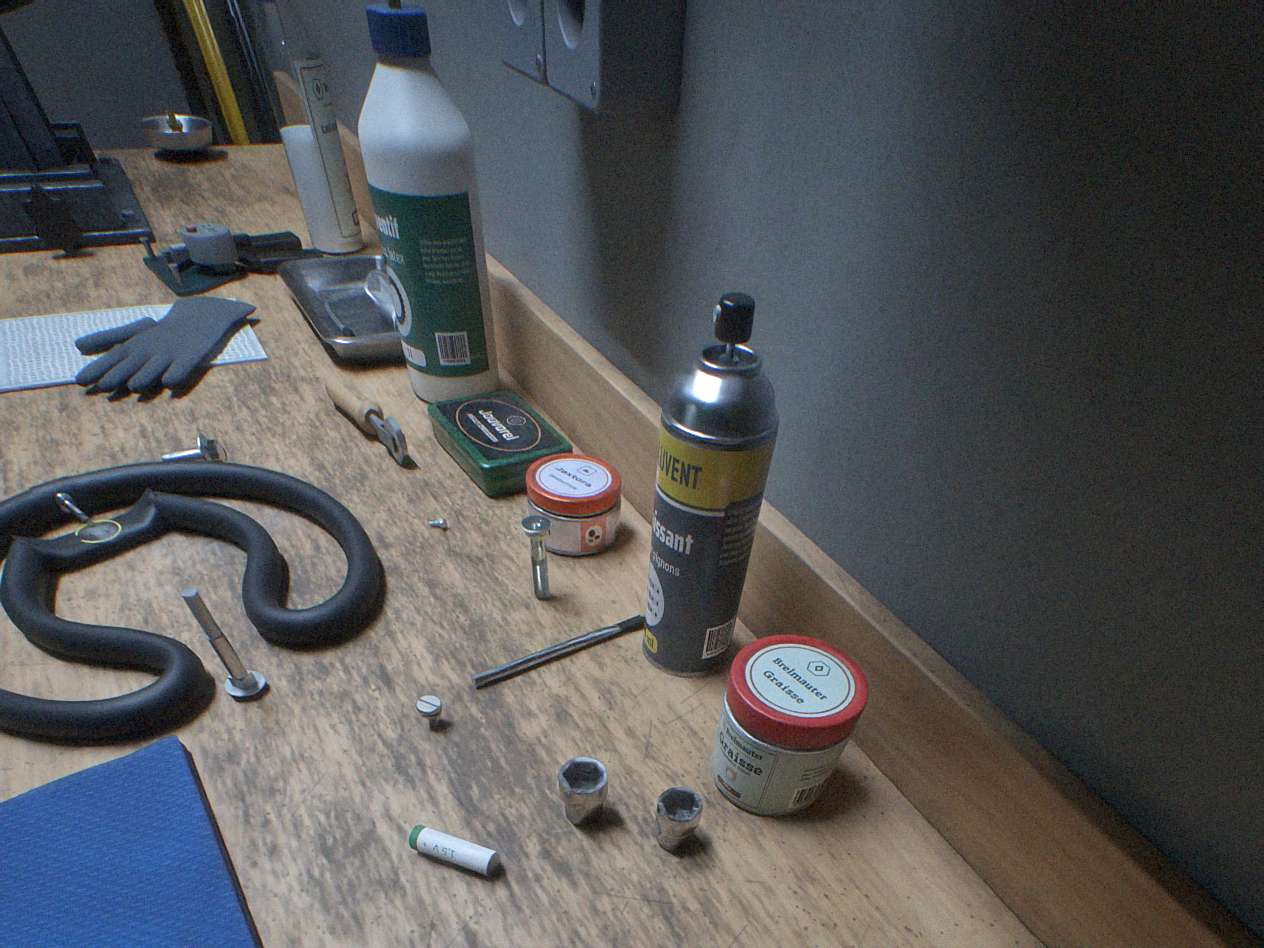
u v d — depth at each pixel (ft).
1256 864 0.803
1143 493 0.757
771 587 1.331
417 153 1.482
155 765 1.124
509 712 1.286
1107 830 0.906
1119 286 0.703
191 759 1.178
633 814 1.169
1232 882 0.835
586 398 1.698
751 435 0.981
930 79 0.783
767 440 1.002
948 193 0.814
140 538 1.488
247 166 3.095
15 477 1.619
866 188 0.902
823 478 1.173
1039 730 0.991
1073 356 0.765
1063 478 0.825
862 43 0.834
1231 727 0.770
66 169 2.418
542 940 1.026
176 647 1.228
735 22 0.978
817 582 1.207
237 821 1.113
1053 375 0.790
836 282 0.998
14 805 1.075
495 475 1.636
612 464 1.713
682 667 1.348
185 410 1.842
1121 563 0.805
